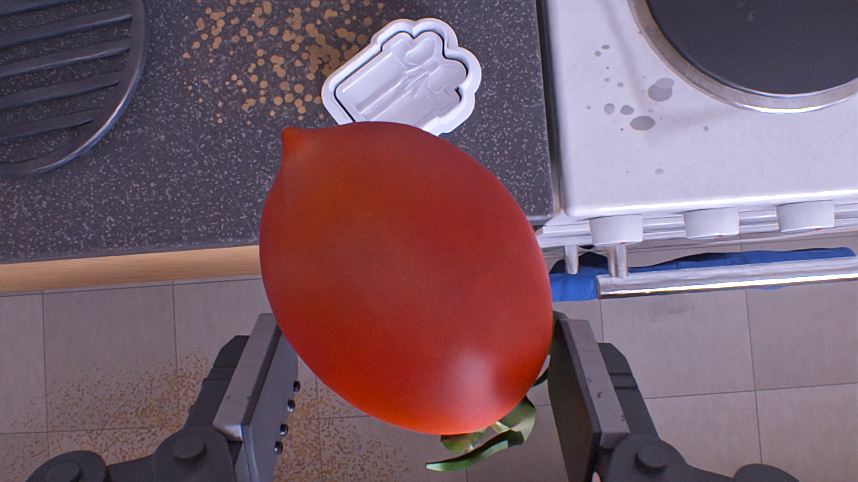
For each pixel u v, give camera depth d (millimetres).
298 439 1272
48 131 375
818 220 426
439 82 375
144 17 374
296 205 108
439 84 375
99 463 98
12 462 1300
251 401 113
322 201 105
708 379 1239
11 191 389
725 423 1231
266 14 388
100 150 388
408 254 103
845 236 1243
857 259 534
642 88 385
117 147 387
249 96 385
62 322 1315
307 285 106
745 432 1228
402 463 1258
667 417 1238
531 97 376
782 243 1249
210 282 1304
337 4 386
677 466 100
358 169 106
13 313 1322
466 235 107
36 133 375
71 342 1311
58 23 376
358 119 376
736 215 434
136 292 1311
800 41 373
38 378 1309
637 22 386
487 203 113
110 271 682
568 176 385
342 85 378
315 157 111
